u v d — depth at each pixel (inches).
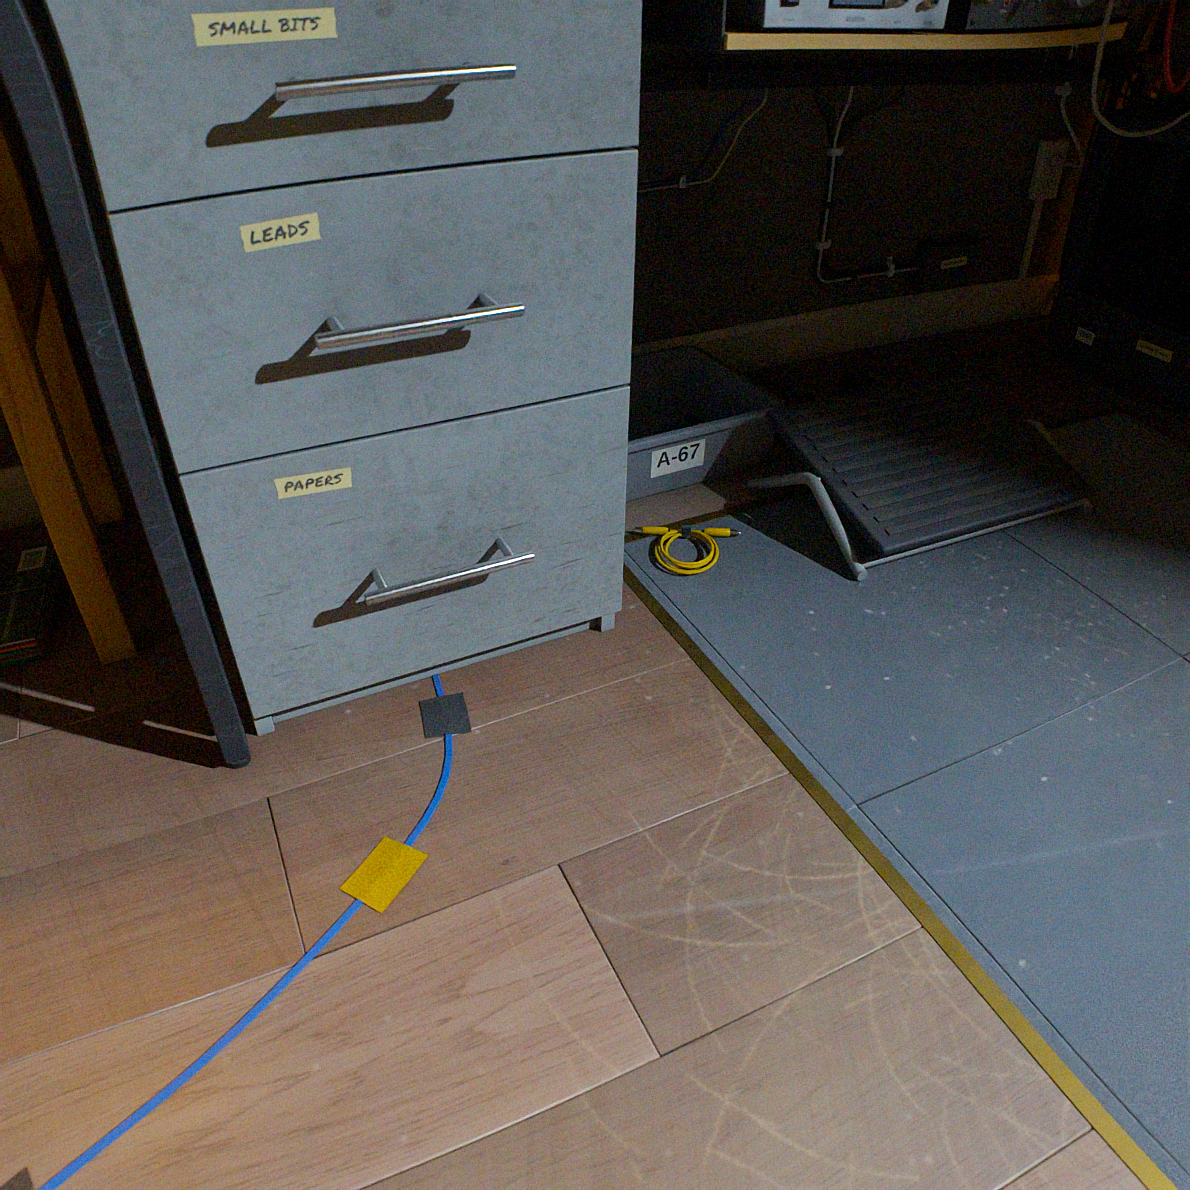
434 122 25.64
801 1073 25.41
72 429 46.01
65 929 29.19
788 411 49.74
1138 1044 25.57
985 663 39.64
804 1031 26.44
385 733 36.52
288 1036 26.43
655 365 58.84
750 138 55.86
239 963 28.38
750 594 43.89
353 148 25.12
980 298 71.59
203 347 26.45
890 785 34.08
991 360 67.35
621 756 35.37
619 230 29.99
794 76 51.69
